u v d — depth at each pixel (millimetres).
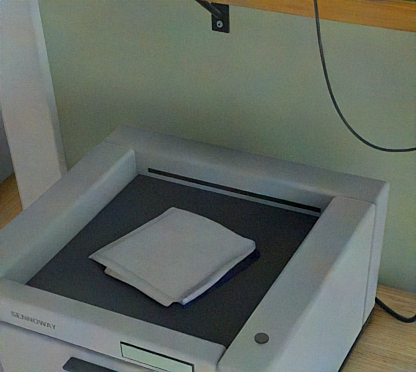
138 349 813
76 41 1205
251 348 795
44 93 1264
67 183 1015
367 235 967
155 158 1067
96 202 1022
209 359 786
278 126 1143
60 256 969
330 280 875
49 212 971
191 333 866
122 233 998
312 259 892
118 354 834
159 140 1082
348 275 939
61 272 947
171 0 1100
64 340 860
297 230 992
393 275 1212
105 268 950
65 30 1202
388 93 1048
